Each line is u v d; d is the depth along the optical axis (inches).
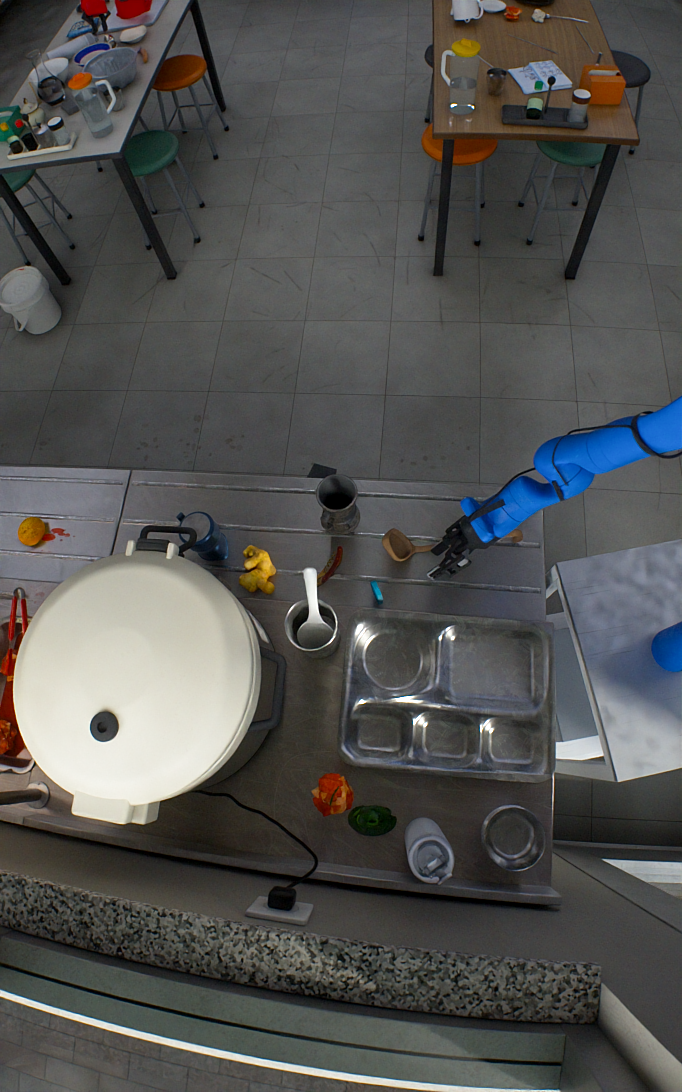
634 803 70.40
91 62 87.50
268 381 99.64
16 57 157.02
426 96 122.16
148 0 98.93
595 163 85.57
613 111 72.85
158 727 33.31
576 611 46.74
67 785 33.72
